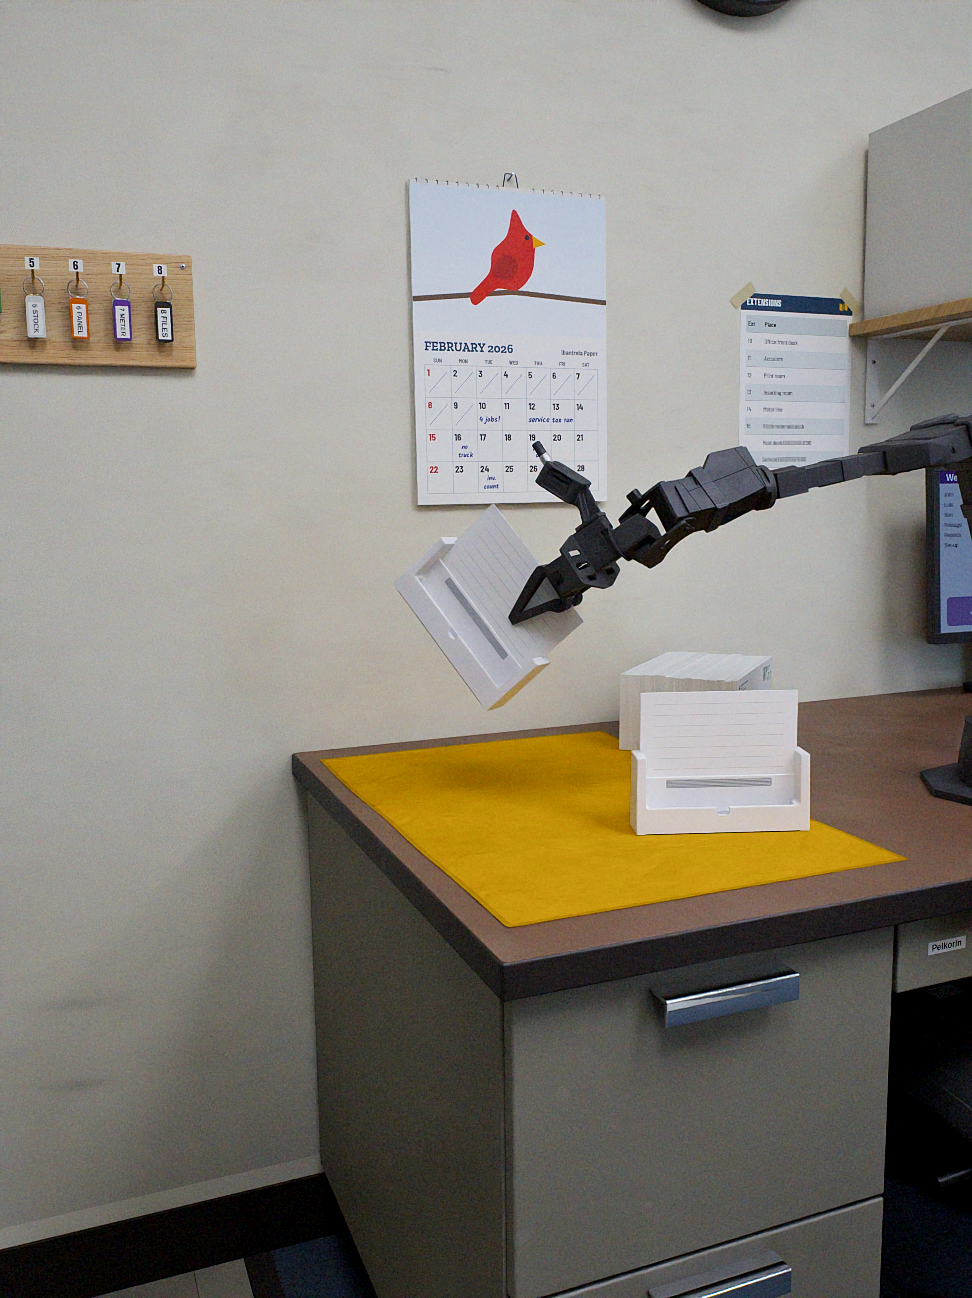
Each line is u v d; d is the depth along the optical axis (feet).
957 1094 3.829
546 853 3.551
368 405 4.973
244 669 4.910
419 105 4.896
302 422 4.874
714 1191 3.151
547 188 5.162
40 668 4.596
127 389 4.591
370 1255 4.419
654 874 3.340
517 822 3.892
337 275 4.853
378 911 3.967
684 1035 3.046
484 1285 3.146
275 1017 5.159
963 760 4.228
